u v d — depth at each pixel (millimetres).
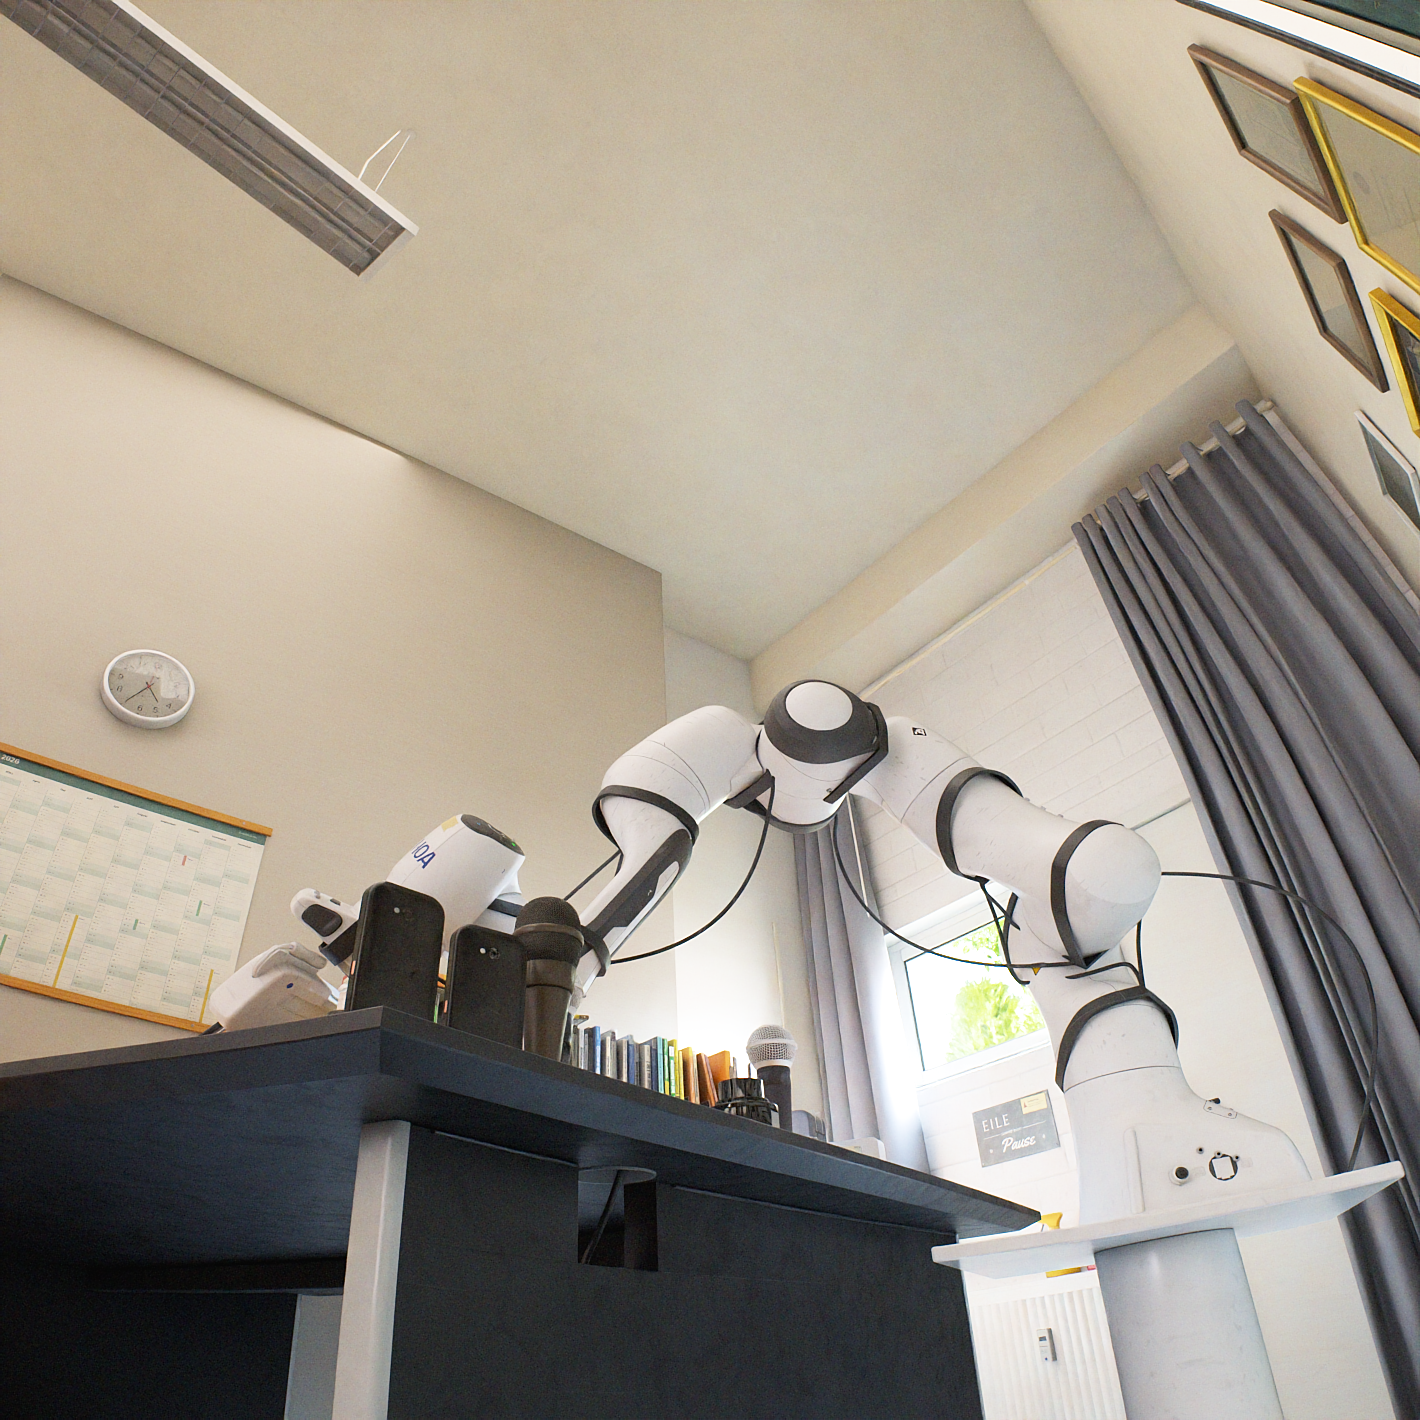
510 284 3239
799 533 4231
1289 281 1928
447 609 3443
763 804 1091
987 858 947
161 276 3102
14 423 2725
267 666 2837
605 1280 596
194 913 2276
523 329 3385
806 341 3468
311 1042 445
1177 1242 680
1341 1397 1904
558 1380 521
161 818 2362
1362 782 2437
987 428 3799
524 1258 549
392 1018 438
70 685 2403
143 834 2308
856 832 4103
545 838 3112
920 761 1011
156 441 3048
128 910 2176
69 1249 1320
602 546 4239
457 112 2746
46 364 2926
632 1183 694
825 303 3344
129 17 1820
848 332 3441
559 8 2513
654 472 3935
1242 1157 702
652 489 4006
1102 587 3382
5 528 2521
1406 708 2337
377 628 3192
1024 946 949
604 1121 543
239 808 2521
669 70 2677
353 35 2529
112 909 2153
